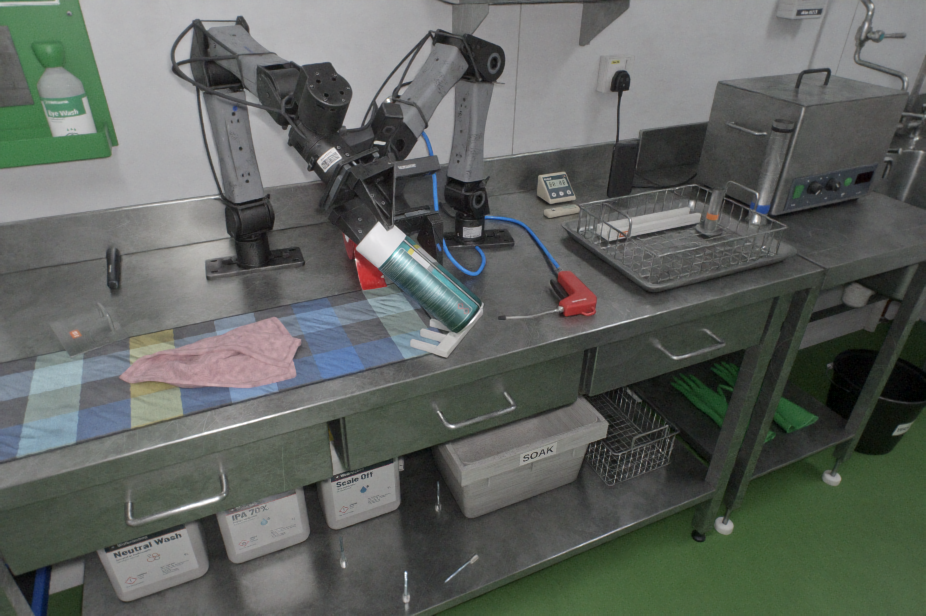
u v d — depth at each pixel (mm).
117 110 1182
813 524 1820
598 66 1579
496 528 1523
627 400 1850
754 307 1301
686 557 1717
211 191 1327
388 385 947
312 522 1529
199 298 1152
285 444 952
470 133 1218
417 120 1093
